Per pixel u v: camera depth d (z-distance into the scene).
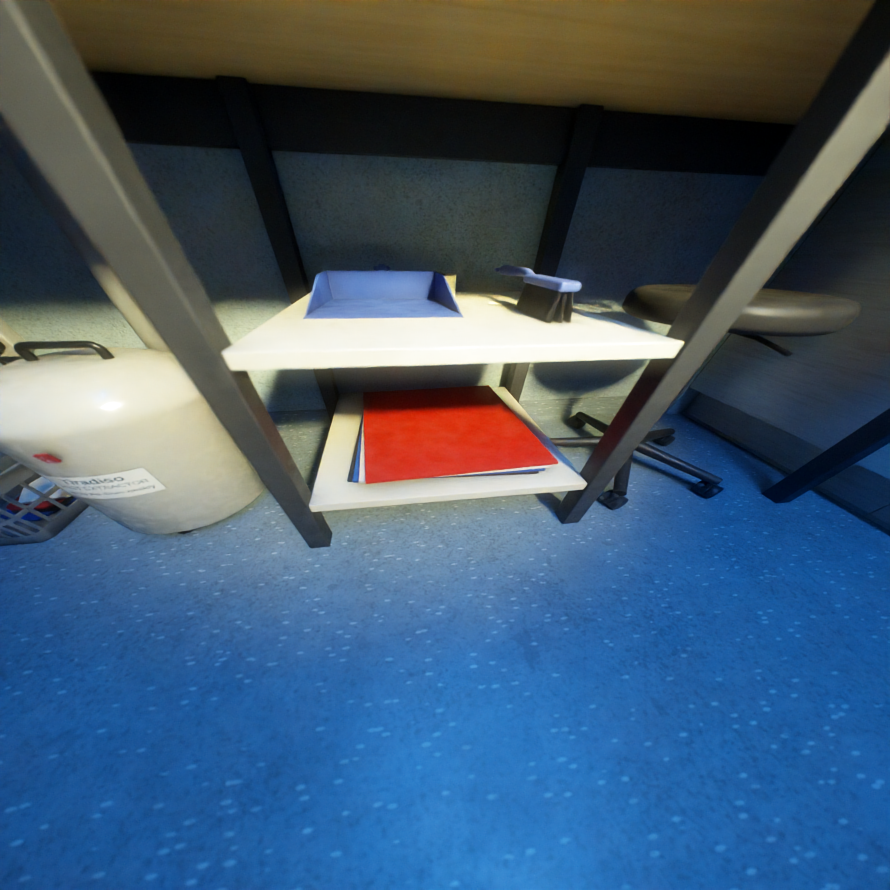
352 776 0.356
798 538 0.661
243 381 0.335
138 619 0.499
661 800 0.344
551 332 0.385
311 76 0.422
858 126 0.223
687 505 0.742
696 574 0.584
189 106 0.451
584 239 0.691
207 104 0.451
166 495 0.533
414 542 0.637
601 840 0.320
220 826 0.324
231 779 0.352
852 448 0.614
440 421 0.709
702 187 0.645
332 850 0.312
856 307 0.441
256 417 0.357
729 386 0.924
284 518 0.687
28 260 0.596
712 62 0.374
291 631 0.487
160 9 0.304
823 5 0.285
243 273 0.657
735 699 0.422
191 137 0.473
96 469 0.453
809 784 0.356
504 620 0.507
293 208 0.587
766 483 0.816
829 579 0.580
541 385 0.999
